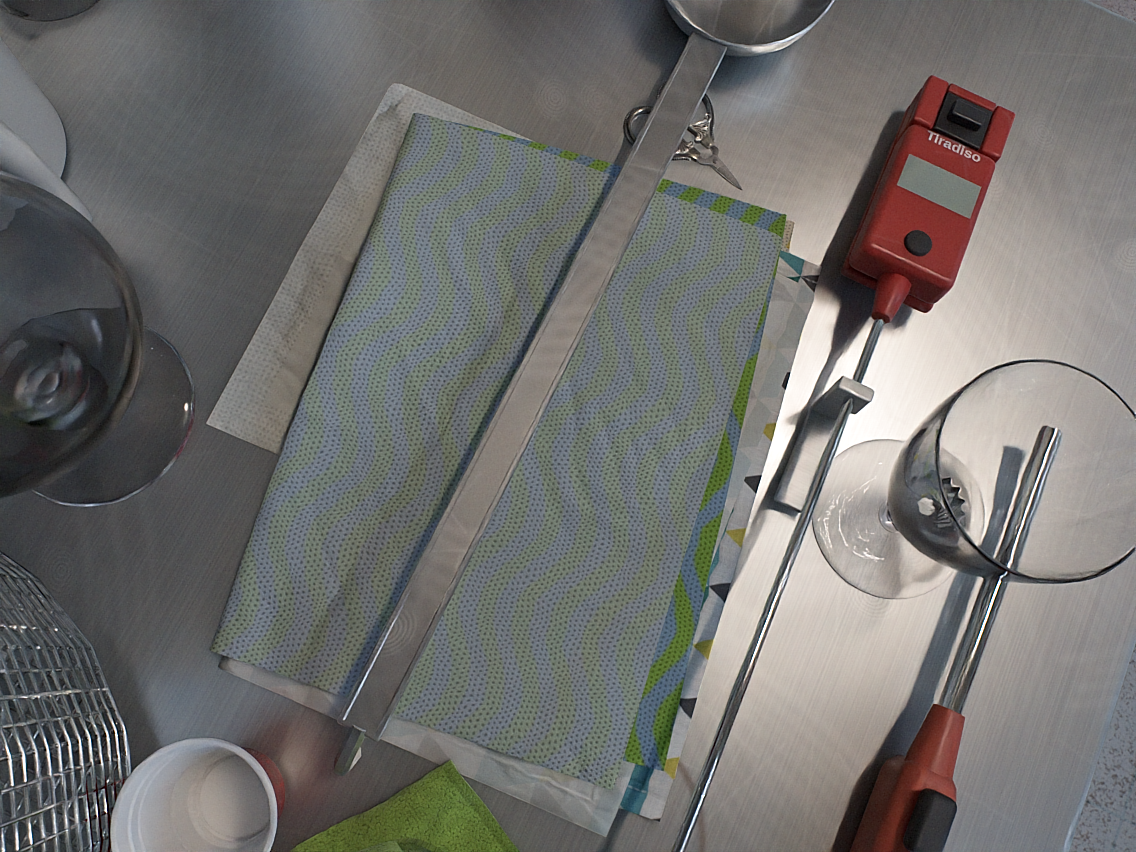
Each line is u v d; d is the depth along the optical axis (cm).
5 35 40.5
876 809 34.4
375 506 36.4
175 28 41.1
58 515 36.3
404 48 41.6
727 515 37.6
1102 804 114.6
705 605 36.9
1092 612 38.1
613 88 41.9
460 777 34.0
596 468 37.3
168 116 40.2
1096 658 37.7
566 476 37.1
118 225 39.0
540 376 36.0
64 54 40.5
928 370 39.9
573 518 36.8
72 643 32.4
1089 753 36.9
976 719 36.9
